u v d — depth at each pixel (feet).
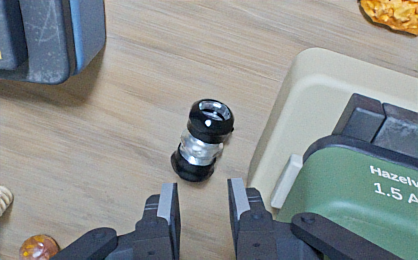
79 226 1.292
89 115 1.078
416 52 0.877
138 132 1.083
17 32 0.751
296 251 0.558
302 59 0.851
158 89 1.011
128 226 1.261
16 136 1.148
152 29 0.936
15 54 0.755
